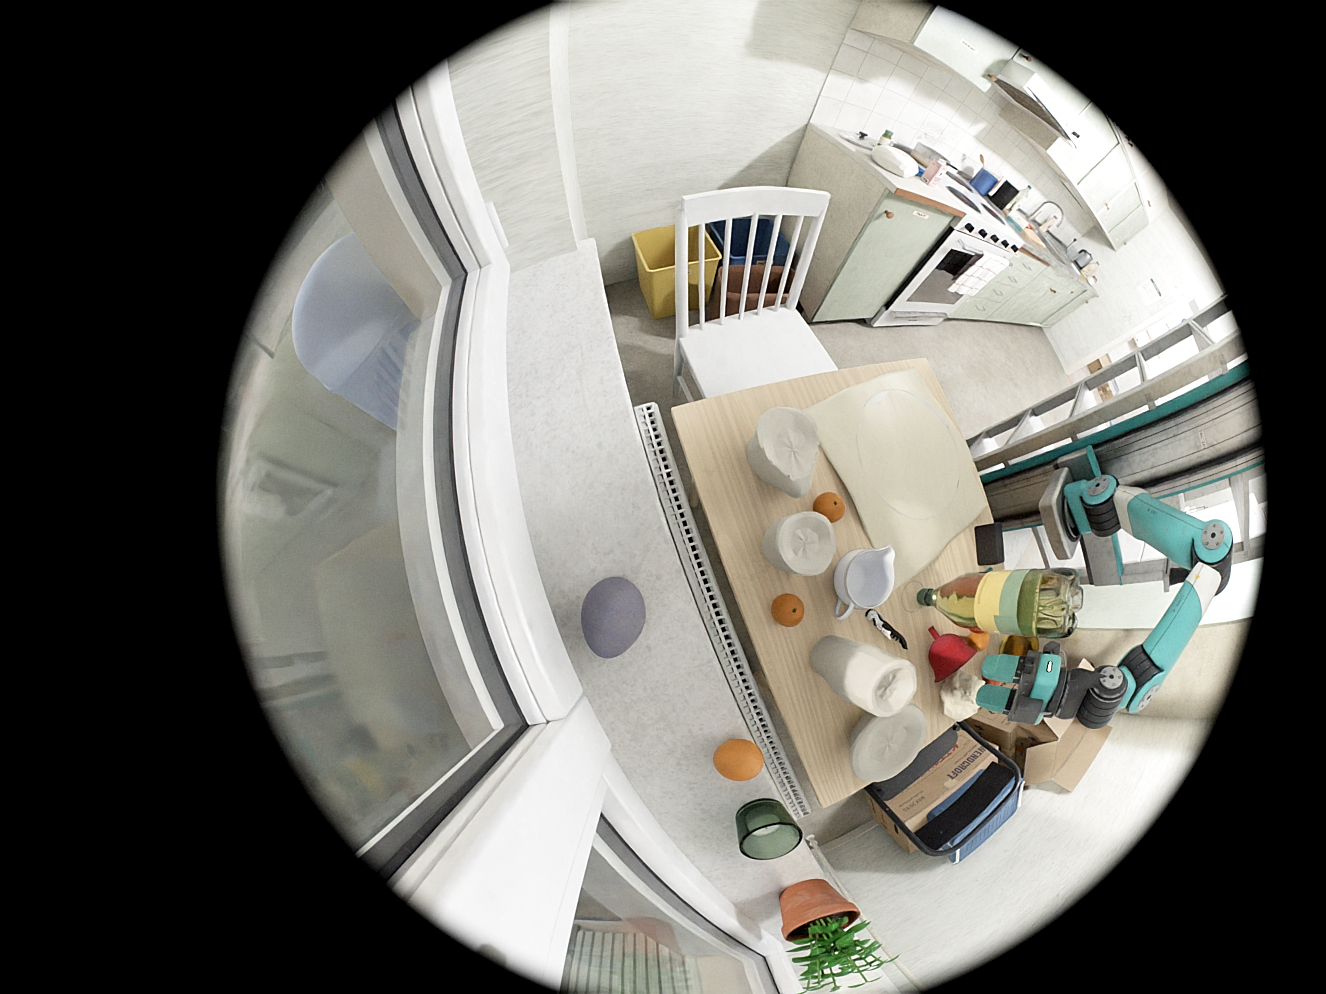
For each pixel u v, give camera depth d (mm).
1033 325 2013
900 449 571
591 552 309
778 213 594
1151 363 1954
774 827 252
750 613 485
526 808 88
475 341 226
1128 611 749
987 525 556
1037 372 1977
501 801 80
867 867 746
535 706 184
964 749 985
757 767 250
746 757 251
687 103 542
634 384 1290
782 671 475
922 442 585
